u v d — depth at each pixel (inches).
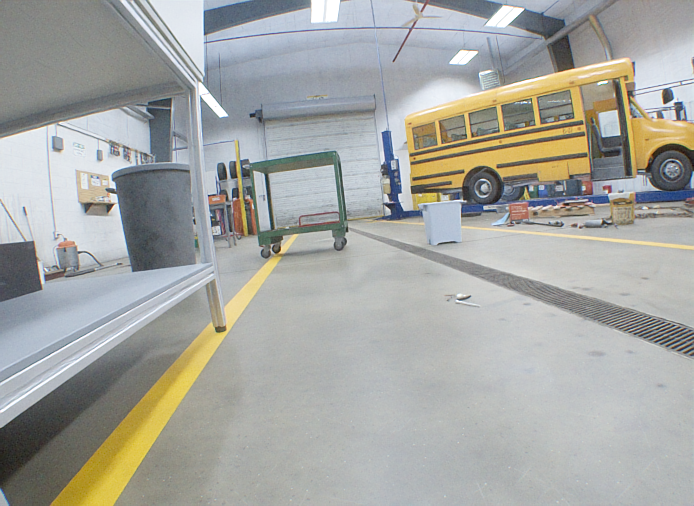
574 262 54.77
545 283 44.69
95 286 28.22
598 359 21.75
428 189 367.77
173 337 39.07
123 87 34.39
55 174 171.92
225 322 40.97
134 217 63.62
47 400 22.15
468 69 536.41
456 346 29.21
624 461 11.95
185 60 32.11
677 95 256.45
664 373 17.57
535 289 42.85
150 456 16.38
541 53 452.11
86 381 26.27
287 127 494.85
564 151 237.42
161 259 66.24
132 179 62.31
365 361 28.65
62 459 15.11
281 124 493.12
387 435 17.99
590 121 284.49
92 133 214.35
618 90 208.71
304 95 502.17
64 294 24.88
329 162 124.91
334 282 64.75
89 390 24.49
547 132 244.29
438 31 463.48
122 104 36.07
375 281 61.51
